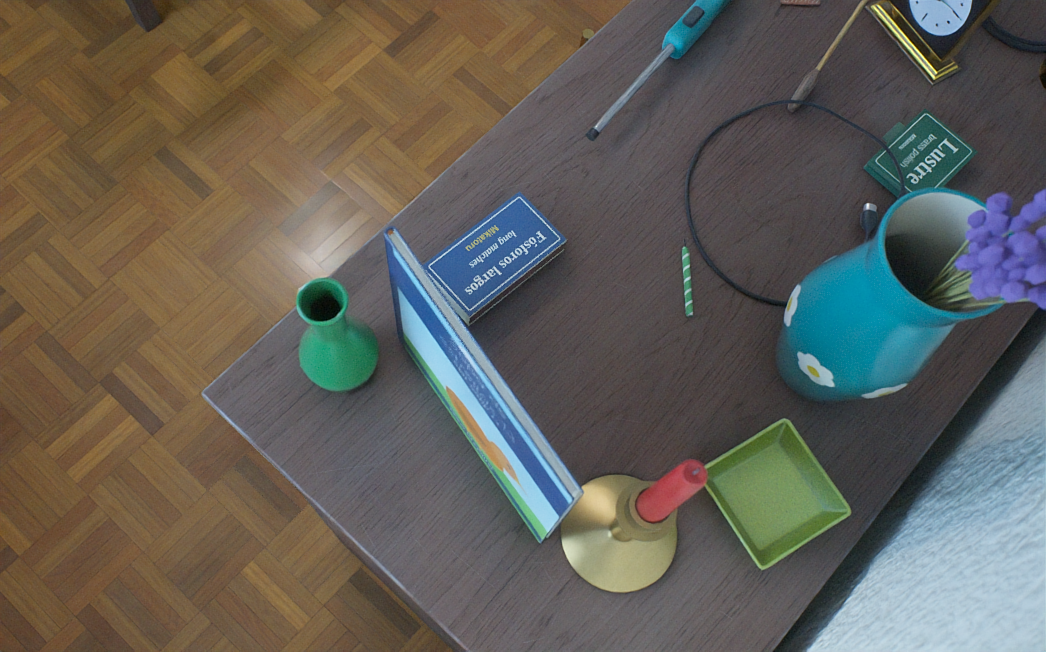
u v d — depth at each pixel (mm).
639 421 773
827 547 747
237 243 1690
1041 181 870
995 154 877
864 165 866
